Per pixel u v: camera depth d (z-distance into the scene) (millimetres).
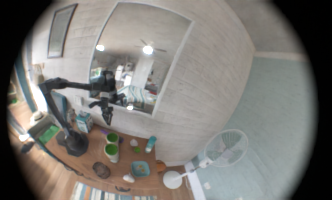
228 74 433
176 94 478
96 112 447
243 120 517
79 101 332
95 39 181
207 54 350
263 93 270
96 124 479
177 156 946
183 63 380
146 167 377
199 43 308
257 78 322
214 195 357
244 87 524
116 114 486
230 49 307
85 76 291
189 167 1077
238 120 587
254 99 391
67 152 138
